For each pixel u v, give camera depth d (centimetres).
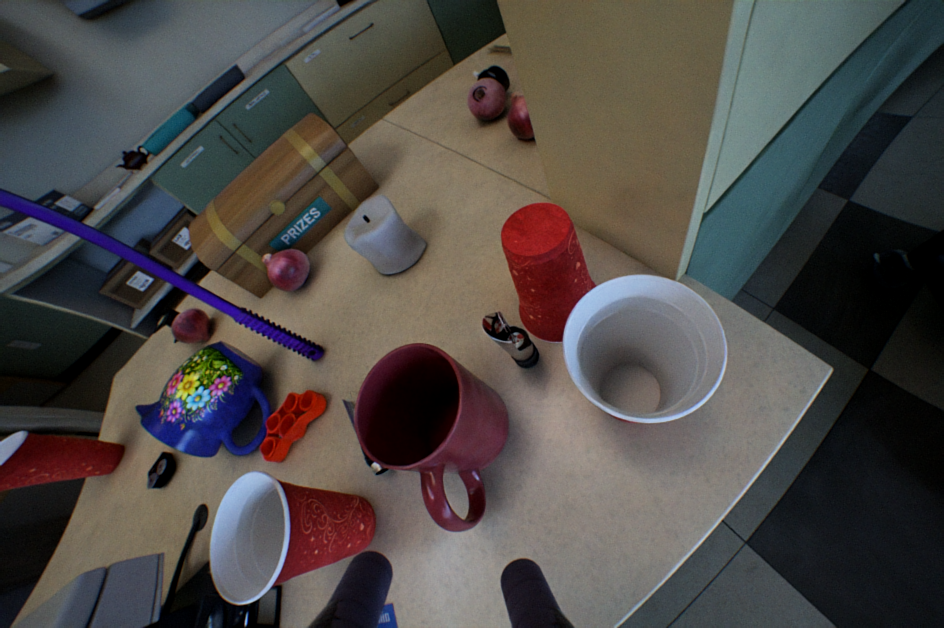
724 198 23.0
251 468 32.5
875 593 54.0
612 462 22.3
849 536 58.9
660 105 15.9
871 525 58.5
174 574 27.6
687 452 21.0
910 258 68.0
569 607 18.6
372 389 21.6
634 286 17.4
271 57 122.4
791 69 17.0
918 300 74.8
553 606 7.0
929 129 97.5
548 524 21.6
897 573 54.3
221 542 17.7
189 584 27.3
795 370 20.8
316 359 36.8
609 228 29.3
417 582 22.1
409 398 25.5
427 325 34.0
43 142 111.1
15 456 34.0
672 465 20.9
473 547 22.3
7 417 154.8
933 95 103.8
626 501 20.8
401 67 152.1
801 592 57.4
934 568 53.5
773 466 71.0
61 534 71.1
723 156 17.6
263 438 33.4
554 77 20.2
